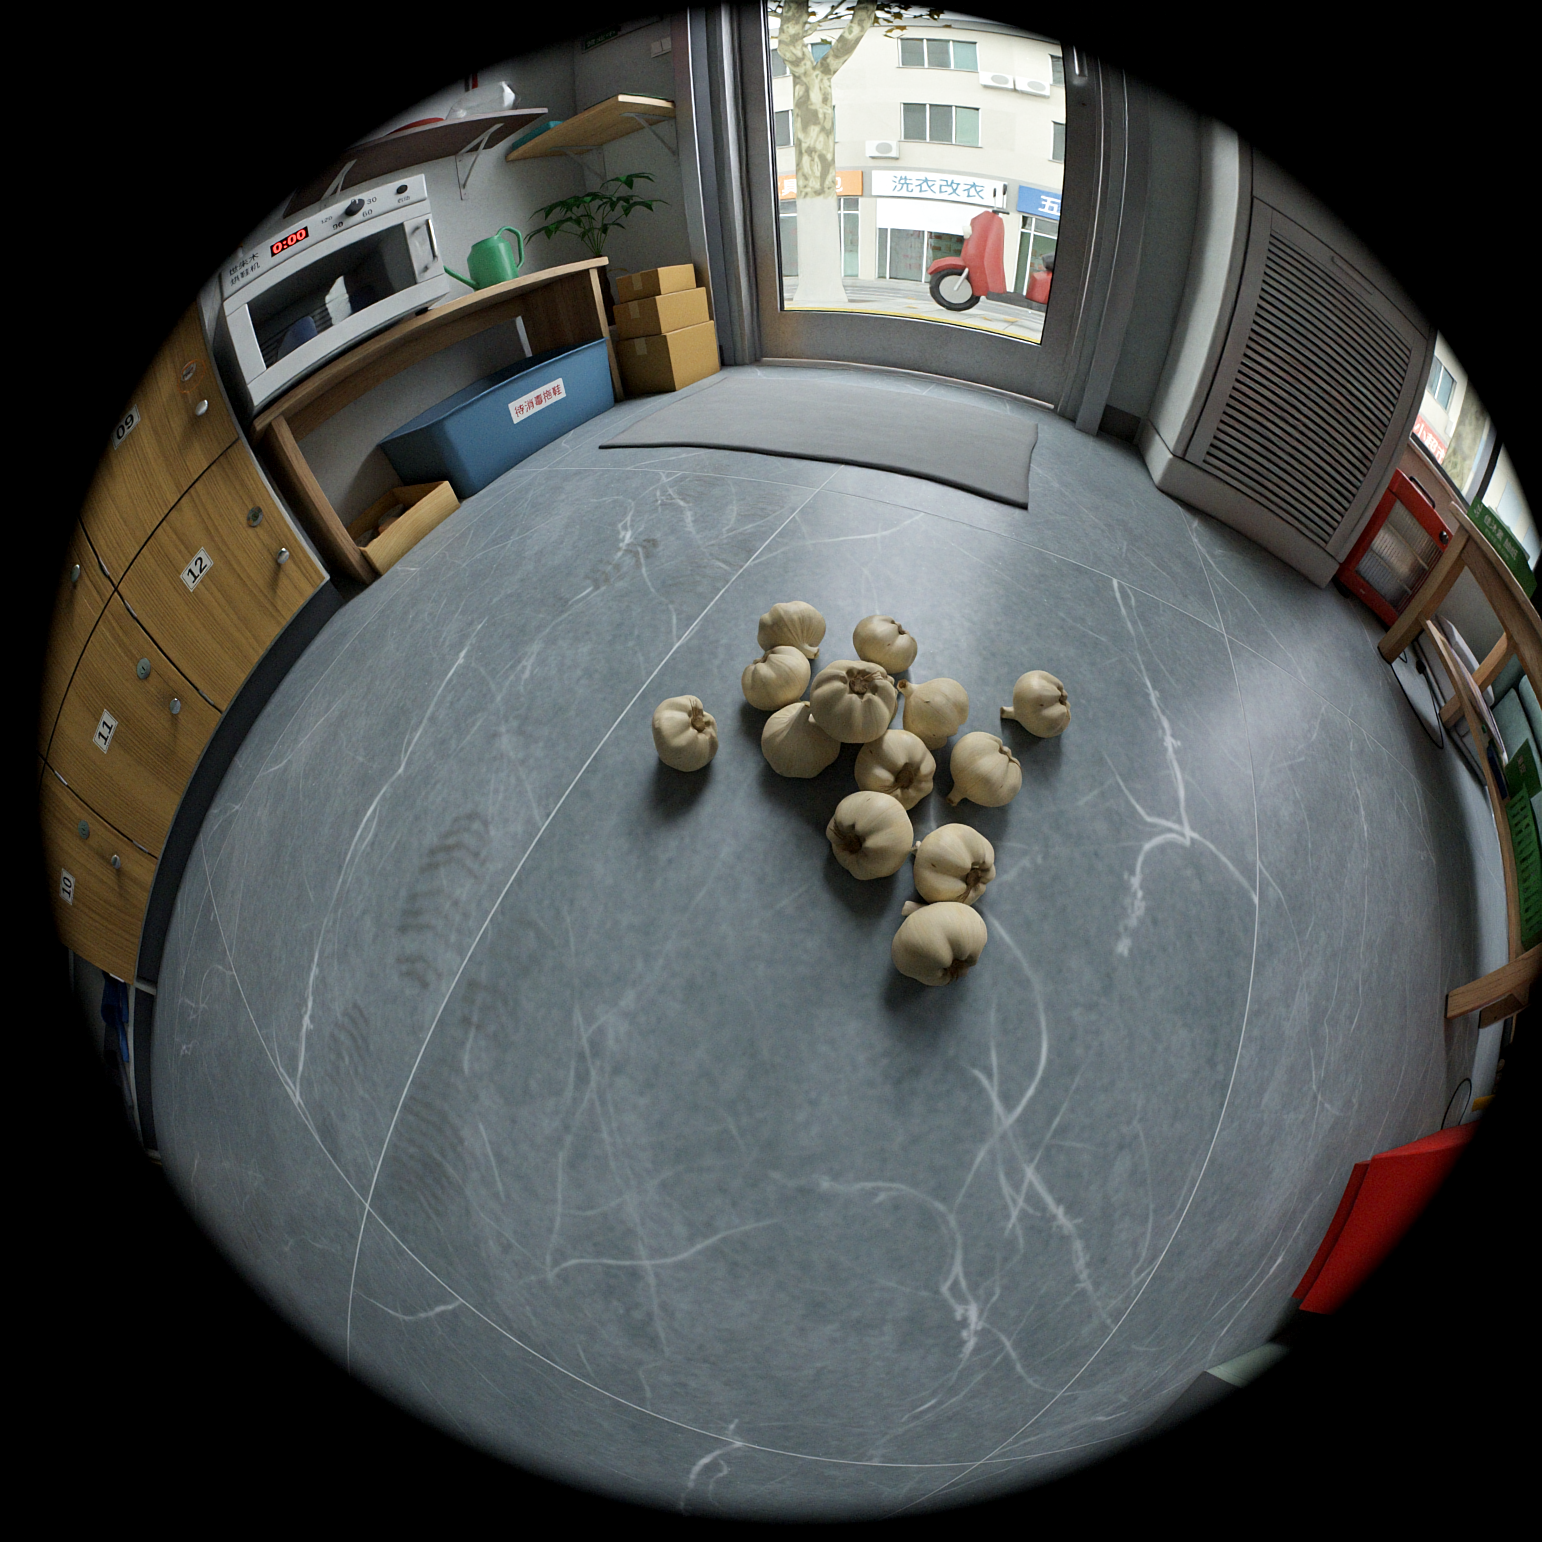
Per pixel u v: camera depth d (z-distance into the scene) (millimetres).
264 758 386
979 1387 86
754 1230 188
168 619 180
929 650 410
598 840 326
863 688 292
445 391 690
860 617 434
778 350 1032
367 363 406
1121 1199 170
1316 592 529
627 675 407
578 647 430
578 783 351
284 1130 147
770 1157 216
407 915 290
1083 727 364
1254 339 277
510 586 500
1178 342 471
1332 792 312
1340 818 295
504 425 661
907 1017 260
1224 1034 220
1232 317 273
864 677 295
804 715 313
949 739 361
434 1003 255
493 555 549
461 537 600
